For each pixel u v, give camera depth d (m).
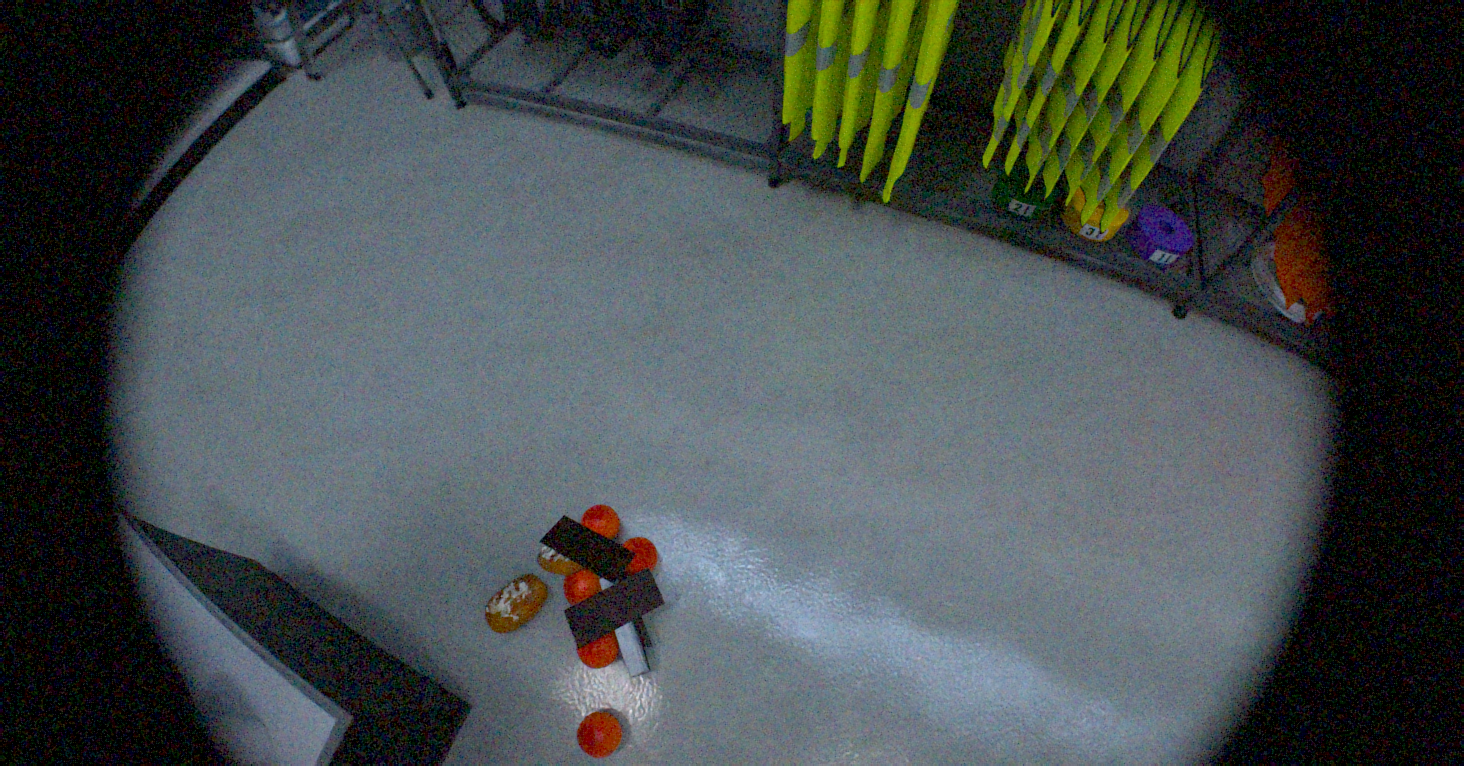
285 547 1.108
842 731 0.933
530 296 1.393
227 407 1.275
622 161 1.613
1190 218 1.312
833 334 1.312
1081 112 0.959
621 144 1.649
